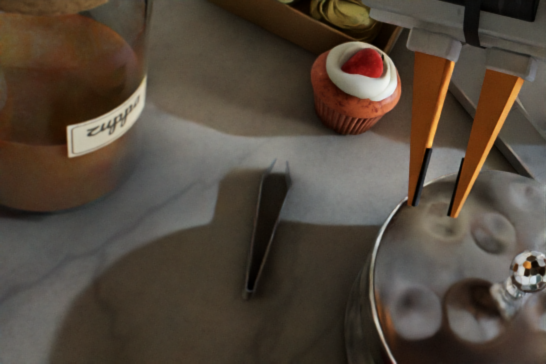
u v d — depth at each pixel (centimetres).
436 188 56.6
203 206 58.0
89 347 49.5
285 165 62.9
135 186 56.7
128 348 50.4
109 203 55.3
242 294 55.0
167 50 64.5
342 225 61.9
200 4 68.6
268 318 55.2
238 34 68.4
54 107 48.3
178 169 58.9
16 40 49.8
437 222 54.8
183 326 52.5
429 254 52.9
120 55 52.2
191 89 63.3
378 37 74.6
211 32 67.4
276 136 64.1
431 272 52.1
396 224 53.5
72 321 49.9
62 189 50.3
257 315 55.0
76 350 49.1
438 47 40.3
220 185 59.5
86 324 50.2
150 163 58.2
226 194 59.3
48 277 50.8
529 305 53.6
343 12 71.7
